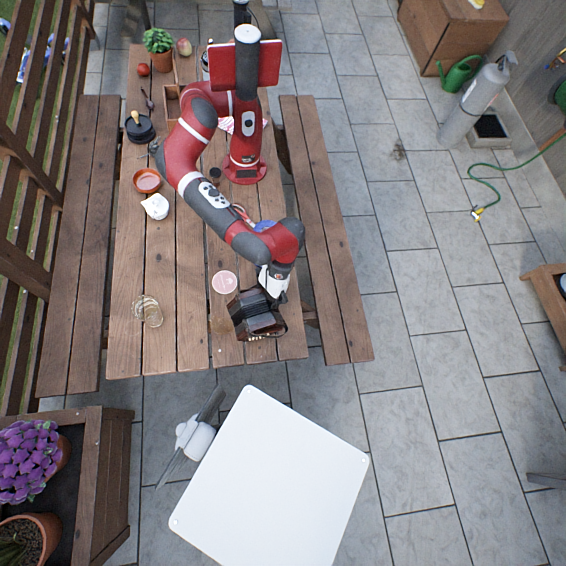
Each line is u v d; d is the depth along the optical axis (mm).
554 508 1816
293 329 1298
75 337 1504
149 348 1217
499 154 2856
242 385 1910
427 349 2101
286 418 1051
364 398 1946
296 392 1924
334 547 930
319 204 1925
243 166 1486
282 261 993
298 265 2247
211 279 1347
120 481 1533
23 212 1669
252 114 1269
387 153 2732
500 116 2988
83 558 1161
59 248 1665
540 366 2130
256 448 1009
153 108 1680
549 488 1853
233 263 1384
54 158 2020
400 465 1824
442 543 1701
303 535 934
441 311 2215
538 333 2220
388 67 3176
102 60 2839
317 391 1937
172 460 1000
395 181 2622
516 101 2828
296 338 1285
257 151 1445
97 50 2877
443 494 1788
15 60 1707
